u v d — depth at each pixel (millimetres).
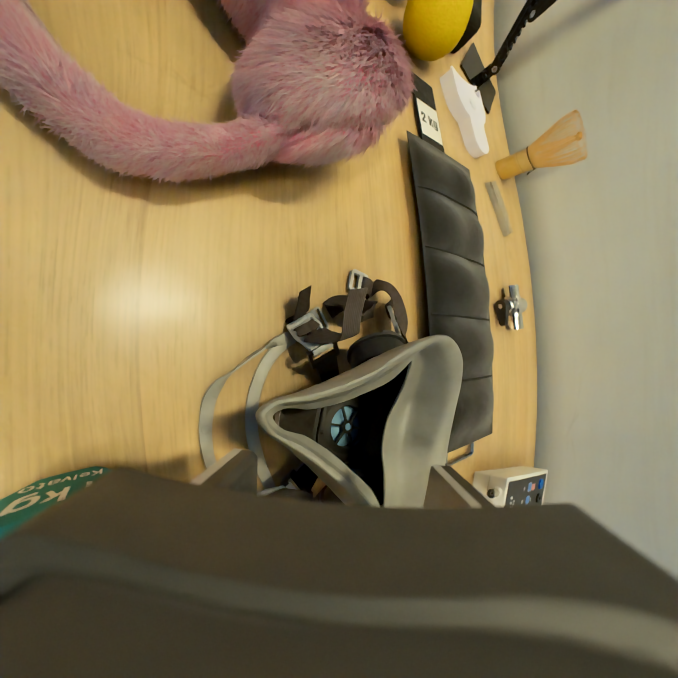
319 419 198
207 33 170
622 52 349
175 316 162
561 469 410
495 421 351
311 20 132
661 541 320
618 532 347
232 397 179
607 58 359
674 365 310
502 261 382
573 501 391
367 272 241
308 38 128
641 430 331
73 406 129
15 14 104
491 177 391
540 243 438
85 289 135
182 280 165
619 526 346
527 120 432
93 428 134
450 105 338
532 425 425
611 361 360
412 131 291
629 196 338
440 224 263
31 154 121
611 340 360
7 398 114
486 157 390
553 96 401
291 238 205
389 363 149
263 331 192
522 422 401
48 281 124
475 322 293
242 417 182
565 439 409
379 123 162
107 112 113
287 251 203
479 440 329
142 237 151
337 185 229
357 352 191
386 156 263
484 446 336
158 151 124
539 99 416
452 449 275
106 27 140
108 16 141
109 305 142
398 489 174
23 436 116
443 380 179
